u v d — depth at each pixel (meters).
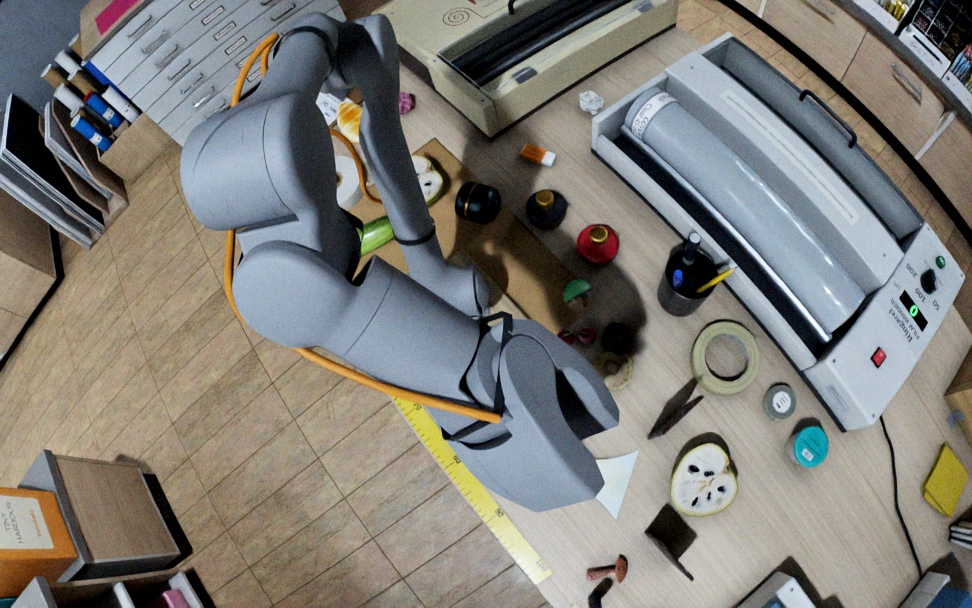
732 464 0.680
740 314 0.734
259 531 1.673
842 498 0.630
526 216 0.830
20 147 1.502
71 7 1.506
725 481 0.636
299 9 1.929
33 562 0.922
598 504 0.700
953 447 0.598
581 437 0.402
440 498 1.614
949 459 0.585
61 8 1.461
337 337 0.288
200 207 0.236
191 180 0.227
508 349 0.320
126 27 1.395
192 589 1.543
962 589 0.514
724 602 0.626
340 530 1.633
